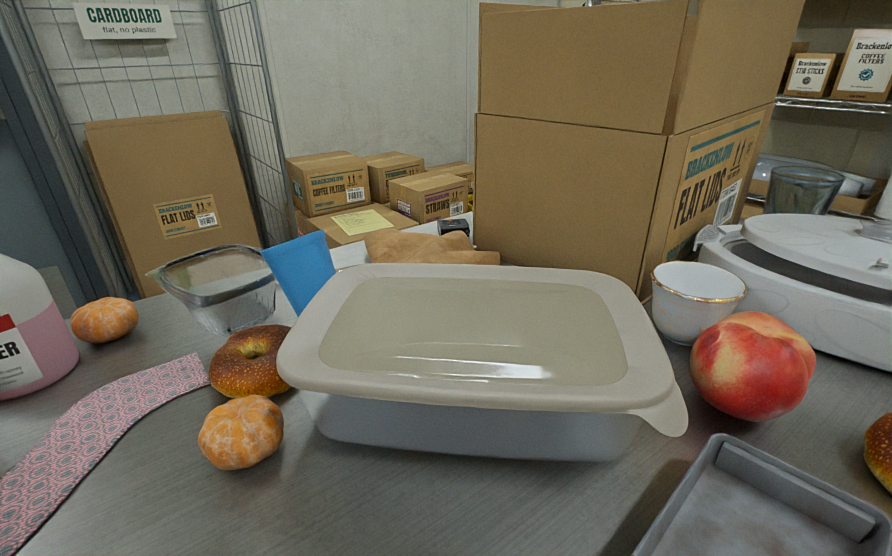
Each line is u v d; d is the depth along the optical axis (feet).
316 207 7.089
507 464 1.120
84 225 4.853
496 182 2.007
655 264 1.703
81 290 7.080
